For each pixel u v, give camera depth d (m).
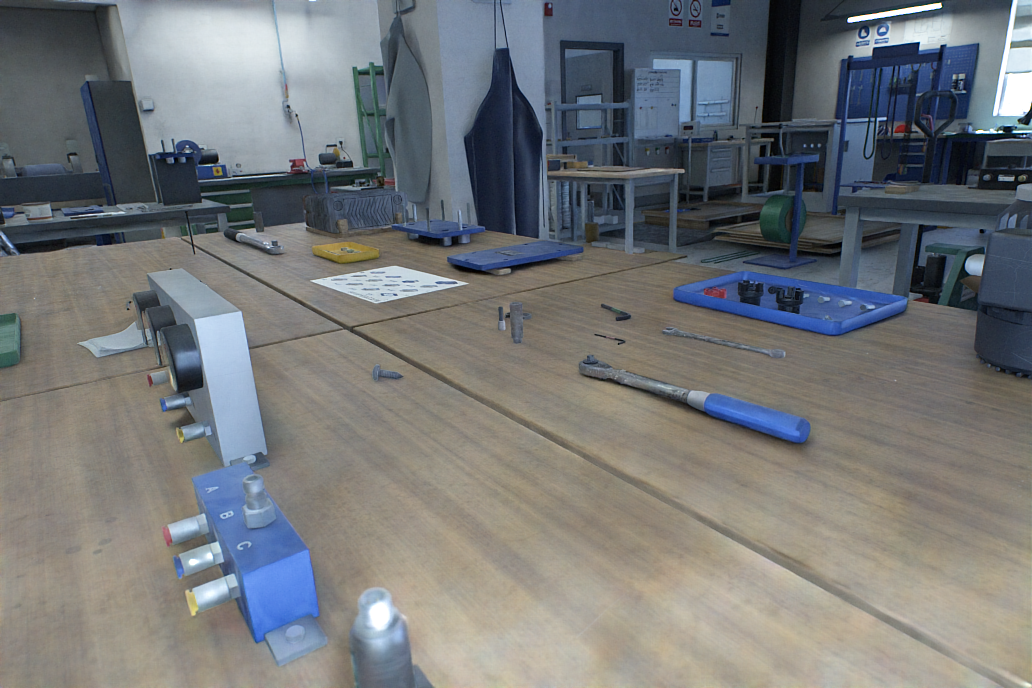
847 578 0.438
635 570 0.456
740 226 6.626
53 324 1.181
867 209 2.492
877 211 2.464
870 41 9.480
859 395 0.722
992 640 0.382
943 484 0.543
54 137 8.422
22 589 0.467
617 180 4.252
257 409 0.636
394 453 0.641
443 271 1.477
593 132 9.438
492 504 0.545
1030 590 0.420
